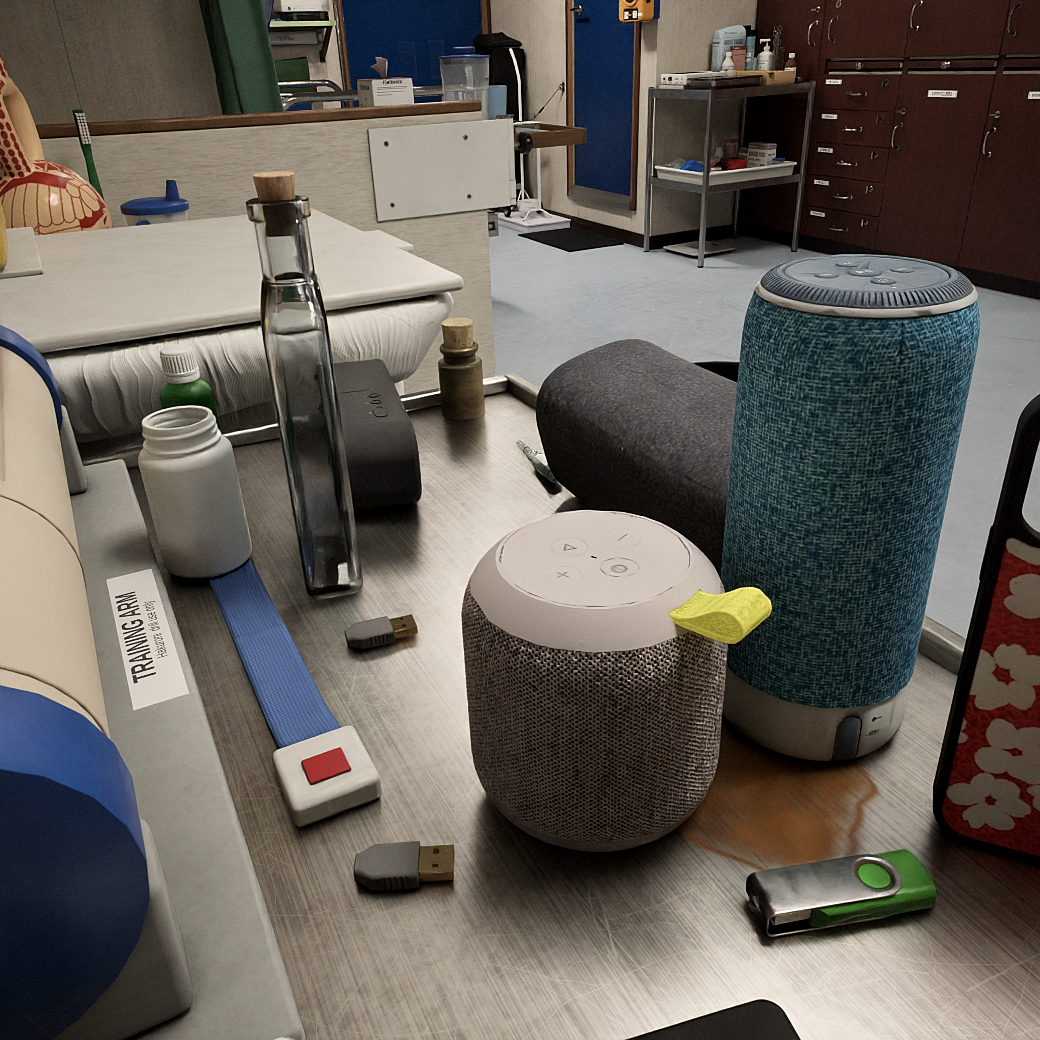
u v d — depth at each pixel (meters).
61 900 0.219
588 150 5.478
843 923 0.288
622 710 0.278
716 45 4.718
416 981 0.279
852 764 0.354
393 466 0.535
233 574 0.499
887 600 0.317
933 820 0.329
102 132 1.380
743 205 5.272
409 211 1.634
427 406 0.723
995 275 4.034
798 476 0.303
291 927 0.298
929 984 0.273
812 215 4.824
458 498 0.576
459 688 0.405
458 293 1.746
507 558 0.306
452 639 0.439
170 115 3.227
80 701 0.252
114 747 0.243
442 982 0.279
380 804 0.345
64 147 1.366
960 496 2.296
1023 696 0.287
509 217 5.956
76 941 0.225
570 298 4.231
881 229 4.453
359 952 0.289
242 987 0.264
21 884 0.212
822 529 0.306
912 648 0.339
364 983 0.280
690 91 4.448
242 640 0.440
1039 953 0.282
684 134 4.948
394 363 0.722
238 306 0.668
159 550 0.530
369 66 5.925
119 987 0.241
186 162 1.446
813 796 0.341
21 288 0.741
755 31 4.765
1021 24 3.641
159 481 0.466
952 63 3.936
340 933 0.295
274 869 0.319
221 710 0.398
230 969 0.269
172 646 0.416
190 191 1.465
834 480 0.297
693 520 0.416
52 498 0.370
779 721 0.348
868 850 0.318
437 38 6.050
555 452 0.532
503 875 0.313
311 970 0.284
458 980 0.279
